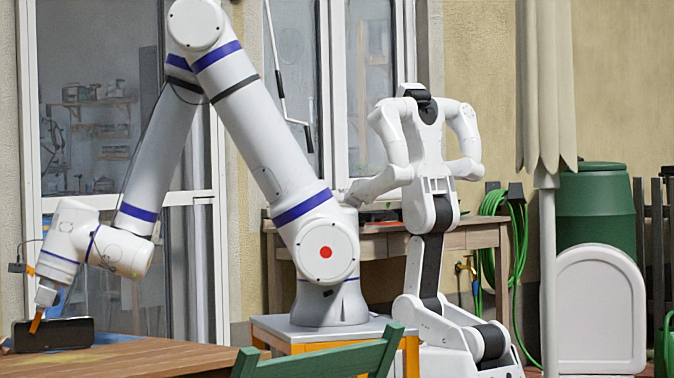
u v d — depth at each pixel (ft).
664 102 27.609
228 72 10.521
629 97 26.767
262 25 20.796
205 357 10.174
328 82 21.745
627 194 23.837
